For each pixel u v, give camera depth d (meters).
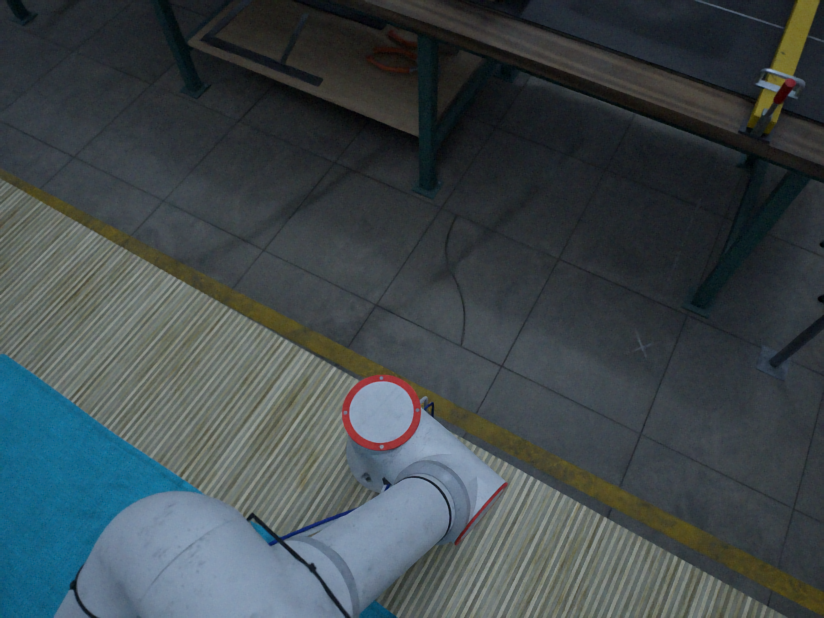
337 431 1.097
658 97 1.572
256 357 1.168
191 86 2.694
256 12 2.624
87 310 1.219
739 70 1.604
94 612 0.550
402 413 0.891
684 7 1.729
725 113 1.544
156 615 0.488
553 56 1.648
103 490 1.049
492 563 0.990
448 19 1.725
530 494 1.042
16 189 1.370
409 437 0.874
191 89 2.714
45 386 1.141
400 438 0.873
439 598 0.966
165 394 1.133
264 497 1.043
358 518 0.664
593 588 0.971
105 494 1.045
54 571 0.986
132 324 1.203
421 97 2.035
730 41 1.659
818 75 1.595
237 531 0.531
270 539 1.009
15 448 1.085
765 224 1.742
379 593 0.634
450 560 0.993
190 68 2.626
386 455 0.879
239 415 1.113
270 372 1.153
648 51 1.640
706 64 1.615
